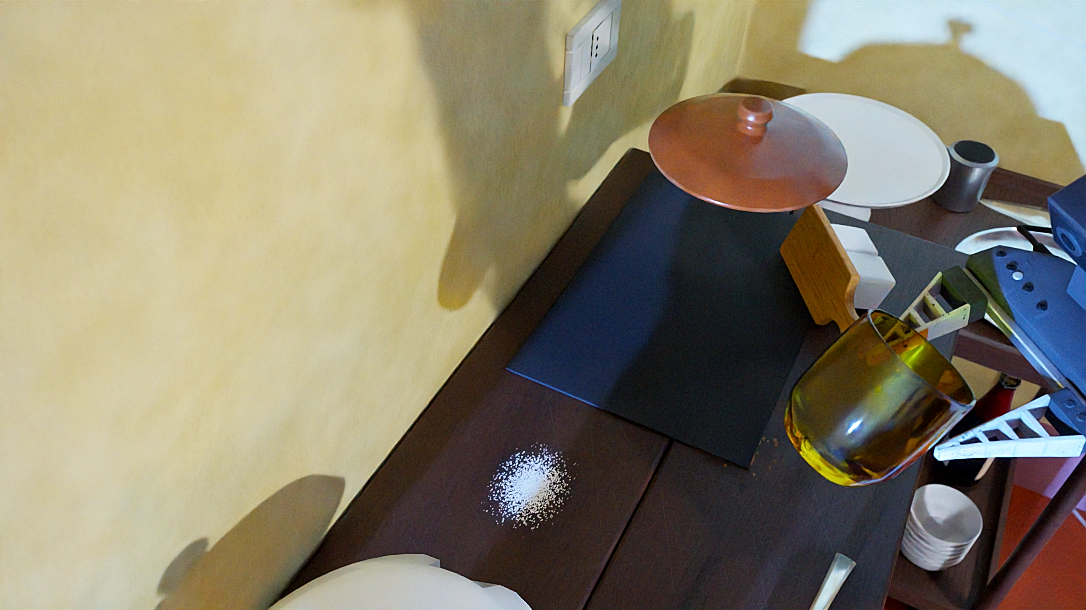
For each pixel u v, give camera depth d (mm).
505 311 992
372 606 564
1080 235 496
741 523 818
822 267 984
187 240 513
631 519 822
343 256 667
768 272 1045
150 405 533
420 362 854
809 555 798
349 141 622
